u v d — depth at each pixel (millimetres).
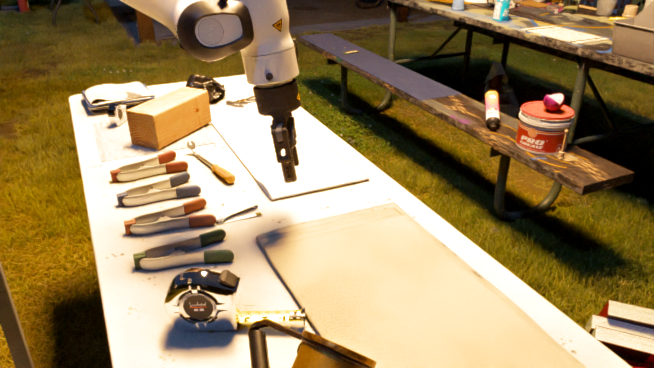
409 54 4926
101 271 892
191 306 740
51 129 3359
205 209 1070
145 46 5168
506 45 3936
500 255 2159
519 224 2348
